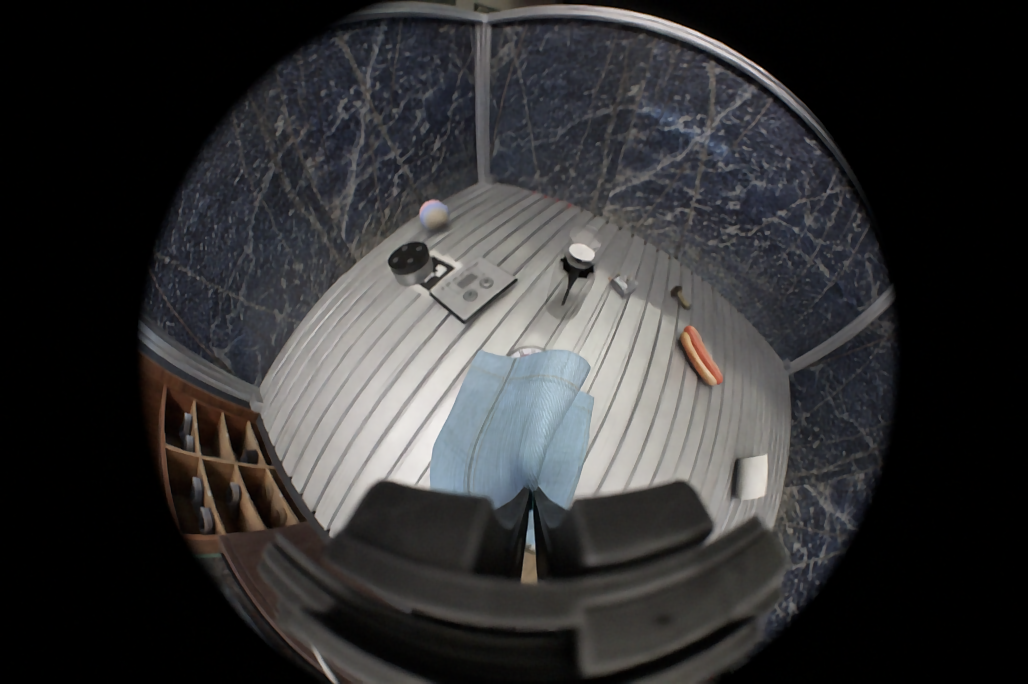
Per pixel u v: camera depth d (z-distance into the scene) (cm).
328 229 27.3
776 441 25.4
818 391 18.9
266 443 20.4
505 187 54.5
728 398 30.0
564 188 48.1
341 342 30.2
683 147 21.7
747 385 31.4
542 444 11.3
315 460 21.7
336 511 19.2
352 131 16.4
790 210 12.1
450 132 33.9
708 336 35.7
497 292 33.2
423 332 31.8
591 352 32.1
